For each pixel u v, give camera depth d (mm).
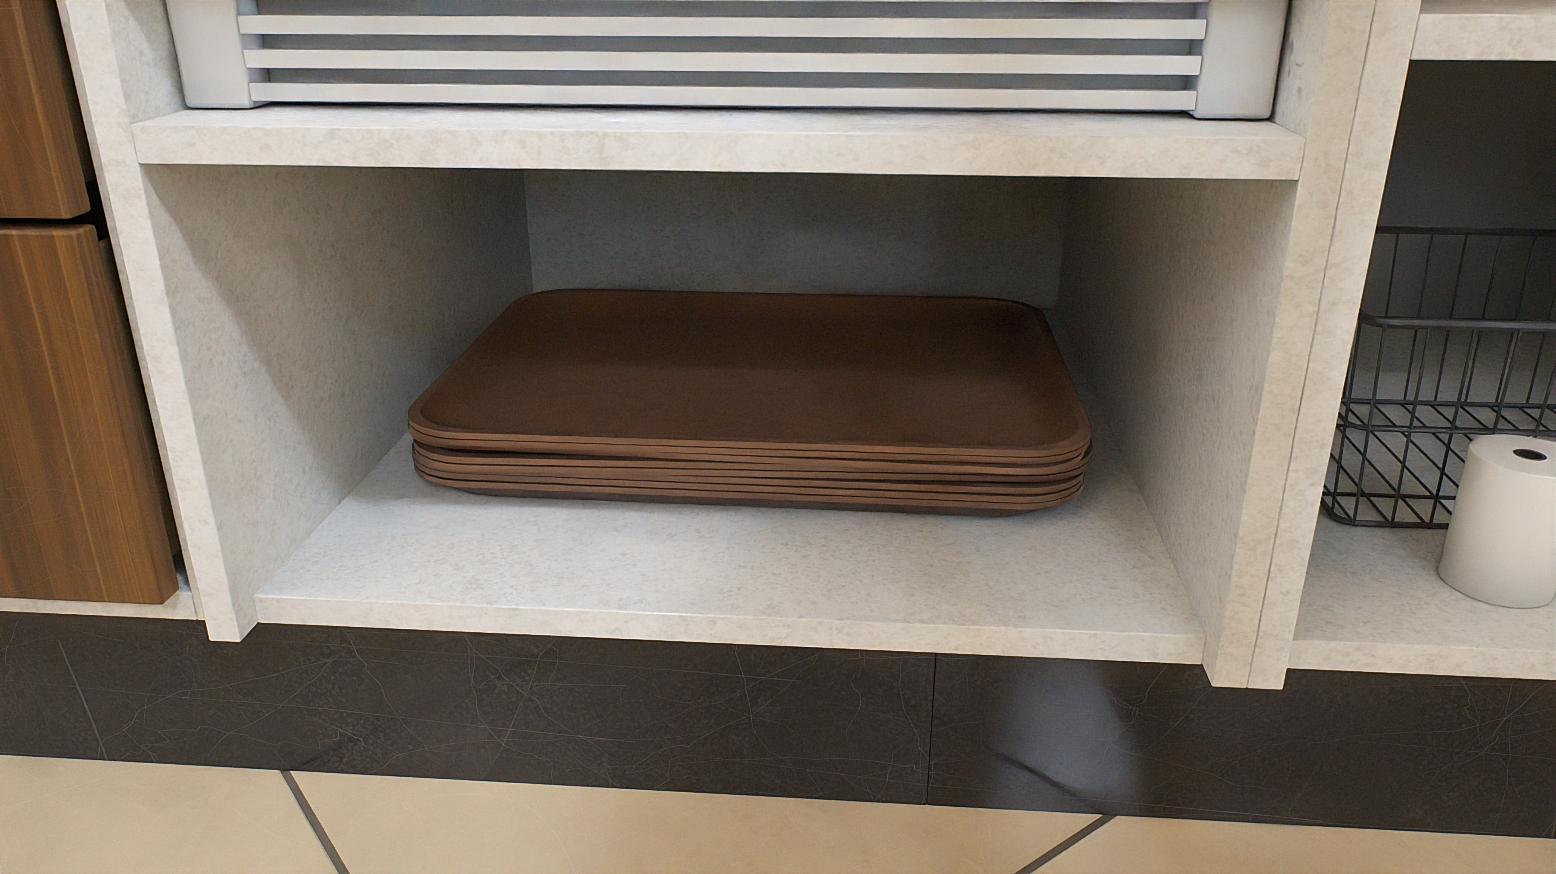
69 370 592
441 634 684
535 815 697
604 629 652
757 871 656
